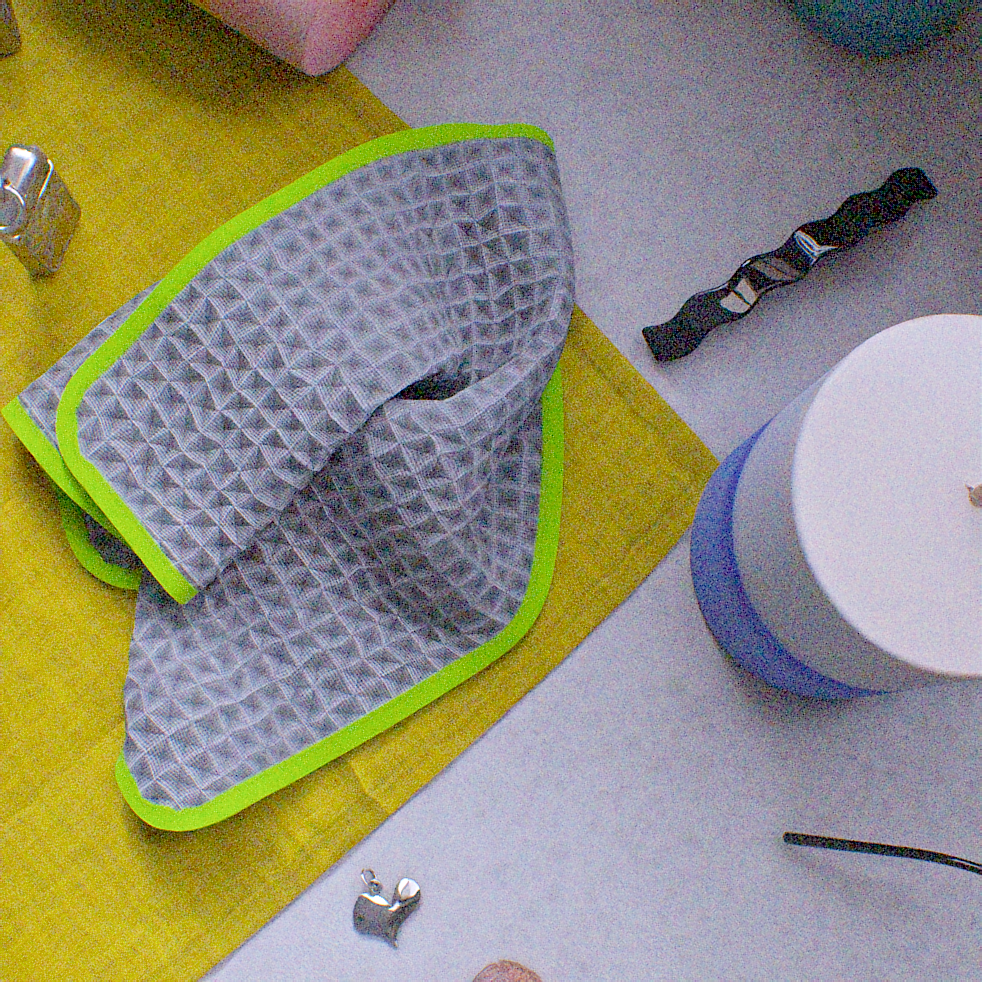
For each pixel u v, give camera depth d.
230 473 0.389
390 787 0.405
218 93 0.433
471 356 0.415
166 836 0.401
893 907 0.403
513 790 0.406
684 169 0.433
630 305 0.427
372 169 0.406
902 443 0.304
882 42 0.427
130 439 0.394
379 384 0.376
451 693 0.409
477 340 0.415
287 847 0.401
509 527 0.413
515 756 0.408
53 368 0.404
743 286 0.414
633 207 0.431
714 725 0.410
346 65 0.437
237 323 0.385
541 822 0.405
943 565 0.301
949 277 0.430
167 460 0.393
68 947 0.396
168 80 0.434
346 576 0.405
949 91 0.439
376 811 0.404
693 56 0.439
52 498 0.413
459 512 0.387
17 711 0.406
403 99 0.435
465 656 0.407
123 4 0.438
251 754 0.394
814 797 0.407
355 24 0.419
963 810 0.407
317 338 0.381
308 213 0.396
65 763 0.404
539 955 0.400
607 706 0.410
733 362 0.425
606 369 0.423
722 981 0.399
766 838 0.405
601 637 0.413
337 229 0.395
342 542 0.402
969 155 0.436
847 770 0.408
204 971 0.396
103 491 0.393
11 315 0.422
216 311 0.387
